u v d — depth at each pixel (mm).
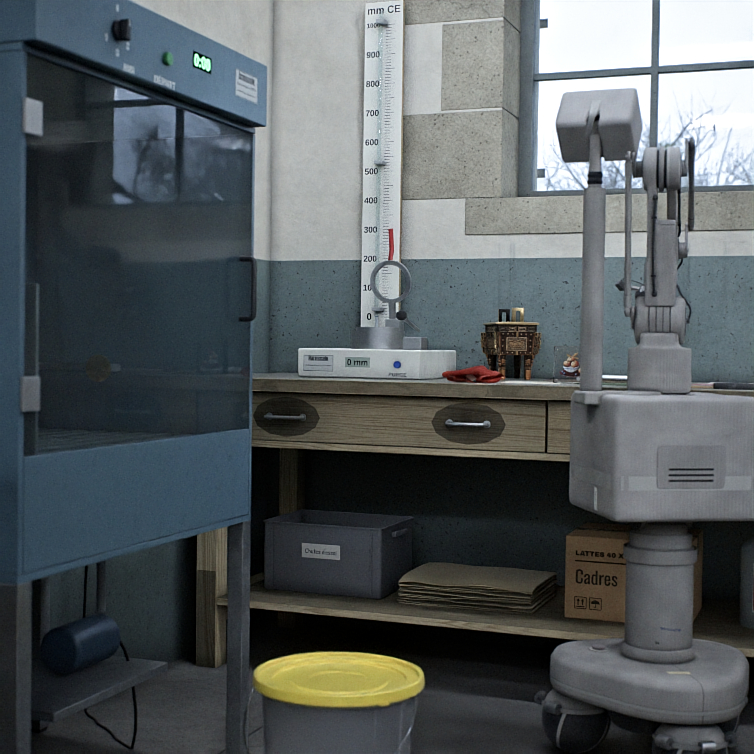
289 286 4507
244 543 2991
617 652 3068
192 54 2644
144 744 3133
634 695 2840
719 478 2876
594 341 2946
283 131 4504
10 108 2166
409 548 4114
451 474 4303
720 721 2812
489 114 4228
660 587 2961
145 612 3787
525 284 4197
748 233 3938
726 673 2883
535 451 3505
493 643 4254
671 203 3026
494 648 4184
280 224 4515
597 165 2945
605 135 2932
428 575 3861
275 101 4513
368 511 4415
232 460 2923
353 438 3700
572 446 3129
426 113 4310
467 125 4256
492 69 4221
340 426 3714
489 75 4225
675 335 2991
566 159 3019
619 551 3603
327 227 4450
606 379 3835
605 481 2894
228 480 2907
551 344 4170
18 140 2161
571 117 2943
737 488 2886
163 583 3882
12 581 2184
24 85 2164
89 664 2896
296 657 2498
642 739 3232
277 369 4530
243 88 2864
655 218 2951
